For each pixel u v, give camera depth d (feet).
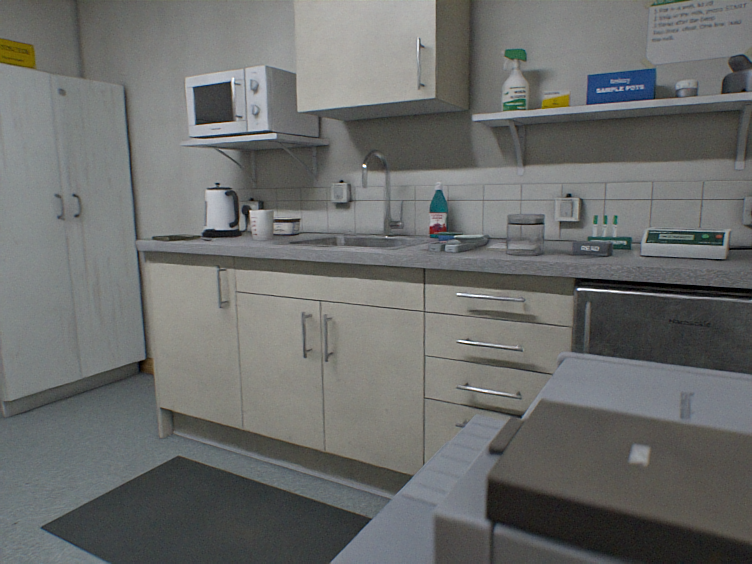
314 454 7.016
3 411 8.972
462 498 1.251
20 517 6.200
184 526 5.979
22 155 8.730
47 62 10.274
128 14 9.979
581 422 1.403
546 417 1.437
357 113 7.329
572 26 6.371
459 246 5.657
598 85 5.783
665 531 0.983
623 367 2.158
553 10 6.446
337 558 1.933
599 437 1.316
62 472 7.208
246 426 7.252
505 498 1.129
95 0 10.364
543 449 1.259
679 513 1.002
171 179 10.060
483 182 7.174
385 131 7.766
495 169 7.070
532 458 1.217
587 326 4.636
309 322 6.463
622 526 1.020
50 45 10.299
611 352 4.708
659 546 0.992
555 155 6.680
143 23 9.823
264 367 6.930
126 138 10.319
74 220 9.554
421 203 7.639
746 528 0.955
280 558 5.437
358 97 6.679
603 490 1.083
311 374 6.567
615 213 6.429
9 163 8.570
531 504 1.103
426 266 5.456
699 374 2.082
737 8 5.579
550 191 6.757
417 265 5.503
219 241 7.314
